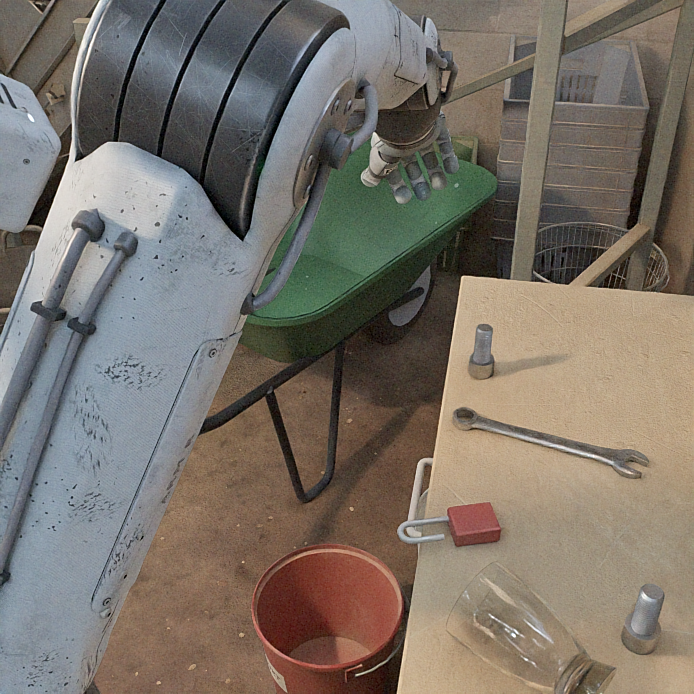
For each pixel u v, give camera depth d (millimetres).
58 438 383
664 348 1140
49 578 399
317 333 1912
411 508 1107
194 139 353
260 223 377
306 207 401
